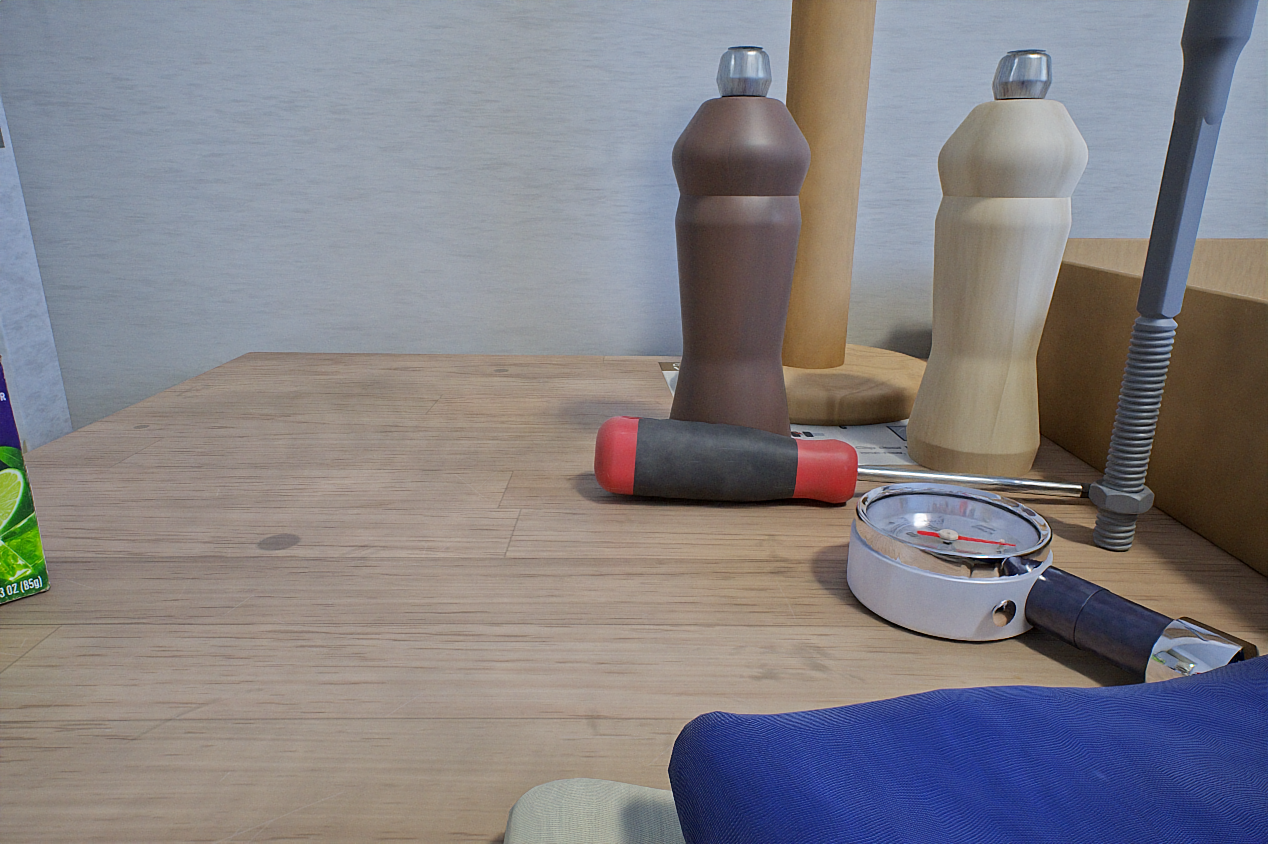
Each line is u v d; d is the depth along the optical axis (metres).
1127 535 0.282
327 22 0.534
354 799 0.169
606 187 0.565
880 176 0.564
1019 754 0.130
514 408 0.447
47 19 0.533
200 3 0.530
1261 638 0.233
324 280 0.582
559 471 0.354
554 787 0.145
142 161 0.558
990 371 0.342
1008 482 0.320
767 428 0.342
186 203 0.566
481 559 0.273
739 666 0.215
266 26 0.534
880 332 0.596
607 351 0.598
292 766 0.178
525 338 0.595
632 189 0.565
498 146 0.556
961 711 0.135
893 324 0.594
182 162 0.558
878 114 0.553
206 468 0.353
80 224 0.570
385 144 0.556
